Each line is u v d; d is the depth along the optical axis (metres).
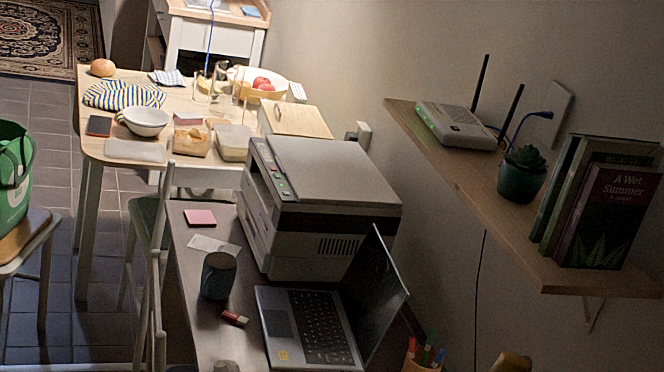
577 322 1.537
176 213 2.304
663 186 1.360
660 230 1.359
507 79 1.823
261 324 1.918
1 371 2.678
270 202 2.160
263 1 3.898
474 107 1.859
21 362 2.734
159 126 2.654
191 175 2.484
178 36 3.696
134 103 2.868
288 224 2.029
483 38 1.936
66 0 6.295
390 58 2.438
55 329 2.911
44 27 5.645
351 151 2.339
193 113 2.876
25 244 2.505
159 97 3.000
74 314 3.004
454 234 1.992
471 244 1.913
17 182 2.444
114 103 2.836
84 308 3.046
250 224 2.259
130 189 3.917
